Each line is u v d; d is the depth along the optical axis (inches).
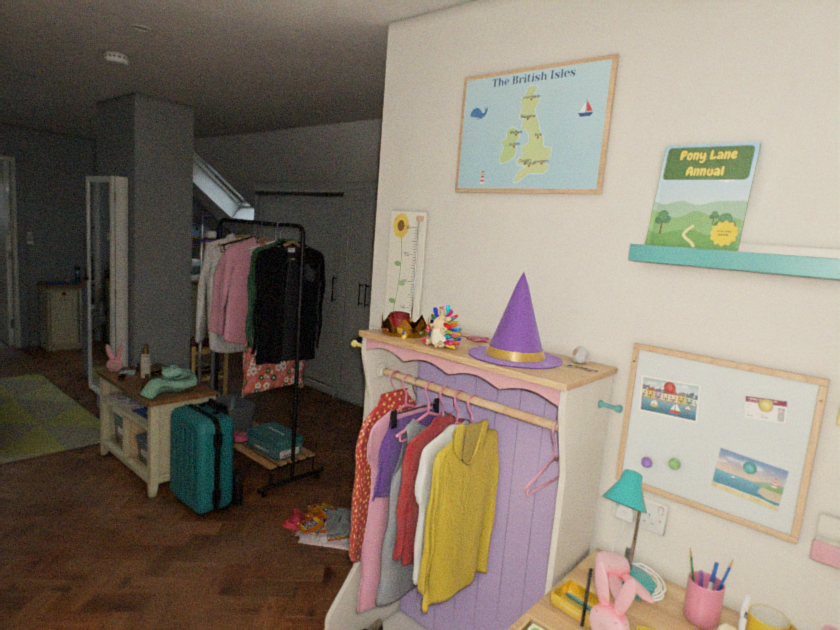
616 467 61.51
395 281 82.03
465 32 71.53
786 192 49.42
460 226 73.97
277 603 89.57
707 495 54.96
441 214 76.03
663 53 55.61
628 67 58.00
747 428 52.24
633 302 59.14
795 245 49.21
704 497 55.16
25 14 89.00
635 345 58.64
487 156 69.75
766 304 50.97
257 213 227.52
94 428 153.82
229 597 90.06
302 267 121.72
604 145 59.65
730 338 53.13
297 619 86.31
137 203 145.26
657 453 57.98
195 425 109.43
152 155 146.19
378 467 66.15
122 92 142.17
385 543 66.09
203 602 88.40
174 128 149.36
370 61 98.97
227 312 126.19
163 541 103.95
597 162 60.27
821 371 48.50
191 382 124.27
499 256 70.13
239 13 81.03
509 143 67.50
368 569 69.90
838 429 47.94
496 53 68.62
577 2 61.27
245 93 132.02
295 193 207.27
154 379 121.62
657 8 55.73
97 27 92.52
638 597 54.60
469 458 63.84
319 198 198.58
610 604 48.30
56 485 121.43
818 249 47.73
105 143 155.63
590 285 62.25
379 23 80.48
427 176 77.30
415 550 62.72
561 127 62.83
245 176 224.88
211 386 159.56
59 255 239.00
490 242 70.92
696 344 55.19
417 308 79.41
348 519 111.75
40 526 105.54
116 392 138.75
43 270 235.41
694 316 55.16
